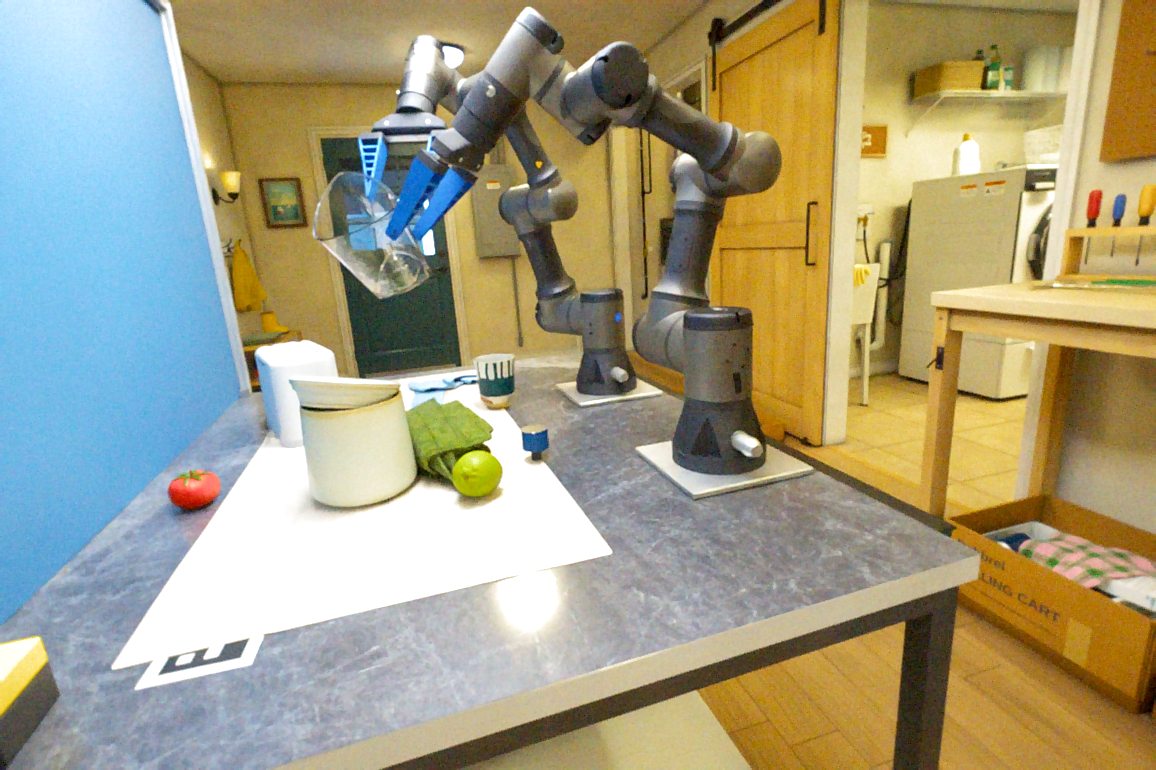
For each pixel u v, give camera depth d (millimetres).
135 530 703
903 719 607
